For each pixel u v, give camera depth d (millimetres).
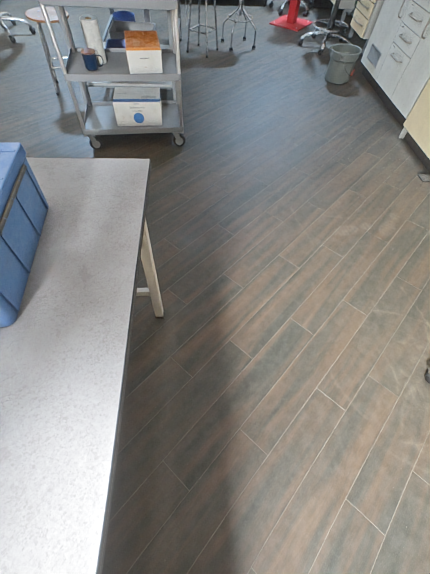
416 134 2452
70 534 415
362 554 1074
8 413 497
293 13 4213
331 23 3677
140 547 1059
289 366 1449
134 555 1047
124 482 1161
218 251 1850
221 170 2325
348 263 1834
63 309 611
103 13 4257
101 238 726
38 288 638
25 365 543
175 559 1045
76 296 630
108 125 2352
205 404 1335
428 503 1166
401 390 1403
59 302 620
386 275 1791
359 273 1792
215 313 1601
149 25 2931
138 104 2242
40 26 2685
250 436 1268
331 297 1686
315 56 3696
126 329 591
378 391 1396
